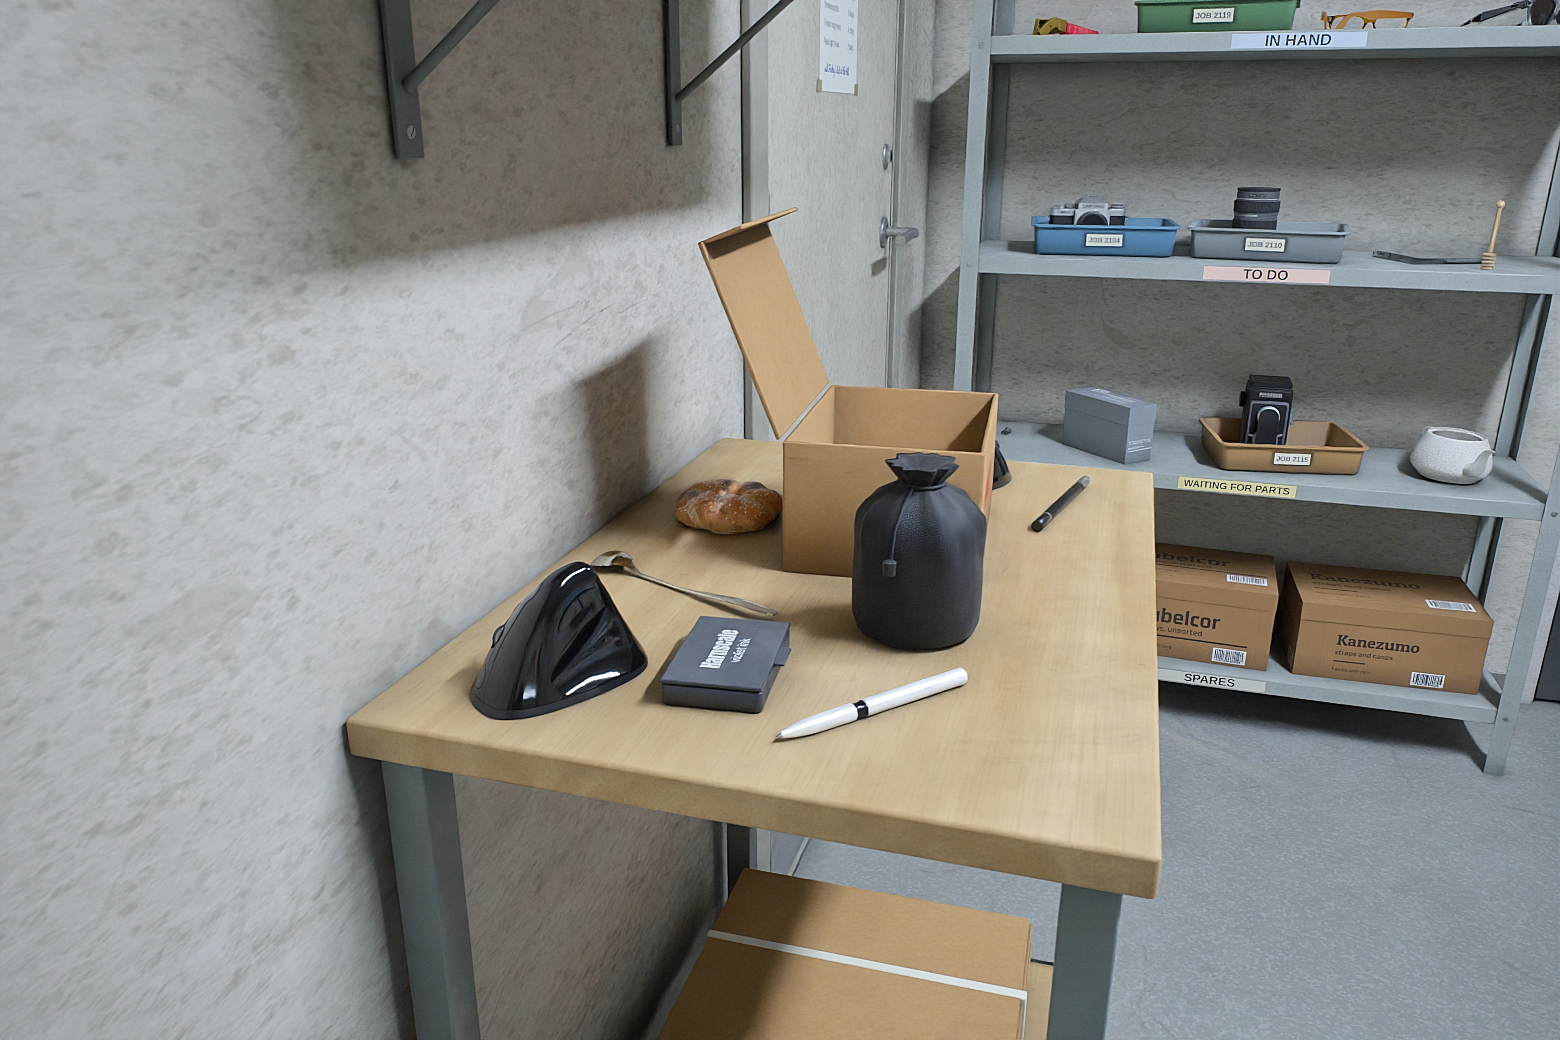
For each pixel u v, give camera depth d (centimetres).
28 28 44.2
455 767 65.2
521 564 85.9
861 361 191.5
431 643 75.2
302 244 59.9
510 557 84.2
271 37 56.4
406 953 72.9
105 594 50.1
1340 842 188.8
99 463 49.2
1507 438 219.0
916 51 210.9
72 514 48.1
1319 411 227.9
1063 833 55.9
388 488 69.1
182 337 52.9
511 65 77.8
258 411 58.0
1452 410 220.8
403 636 72.1
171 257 51.8
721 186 119.2
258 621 59.5
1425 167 209.5
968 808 58.0
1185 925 169.2
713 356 121.8
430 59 64.5
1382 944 165.4
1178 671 220.1
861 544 74.2
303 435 61.4
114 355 49.4
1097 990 58.7
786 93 137.6
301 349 60.6
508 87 77.7
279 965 63.7
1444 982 158.1
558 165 85.4
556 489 90.1
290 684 62.3
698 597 83.6
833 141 160.6
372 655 69.2
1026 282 236.7
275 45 56.7
